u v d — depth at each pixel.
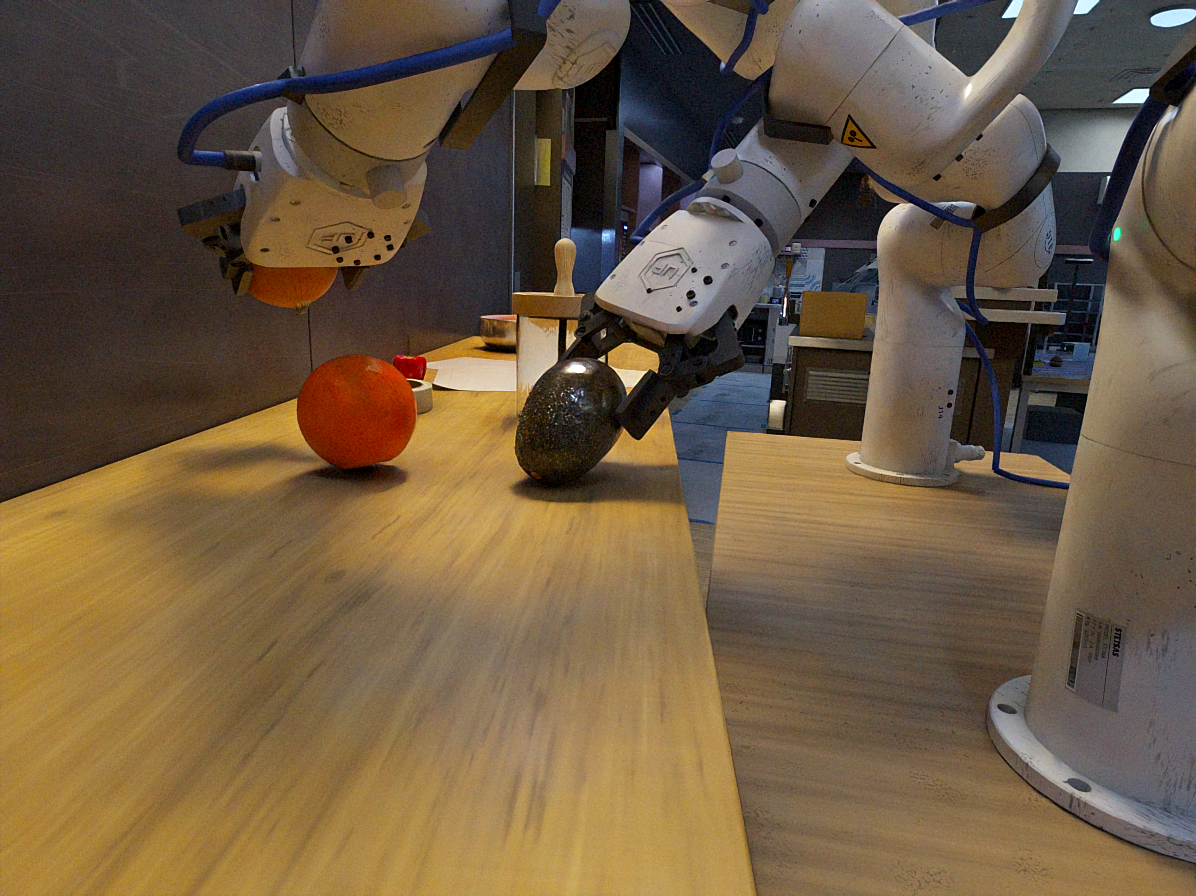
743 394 7.519
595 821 0.184
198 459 0.503
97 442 0.476
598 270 4.435
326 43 0.316
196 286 0.574
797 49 0.437
